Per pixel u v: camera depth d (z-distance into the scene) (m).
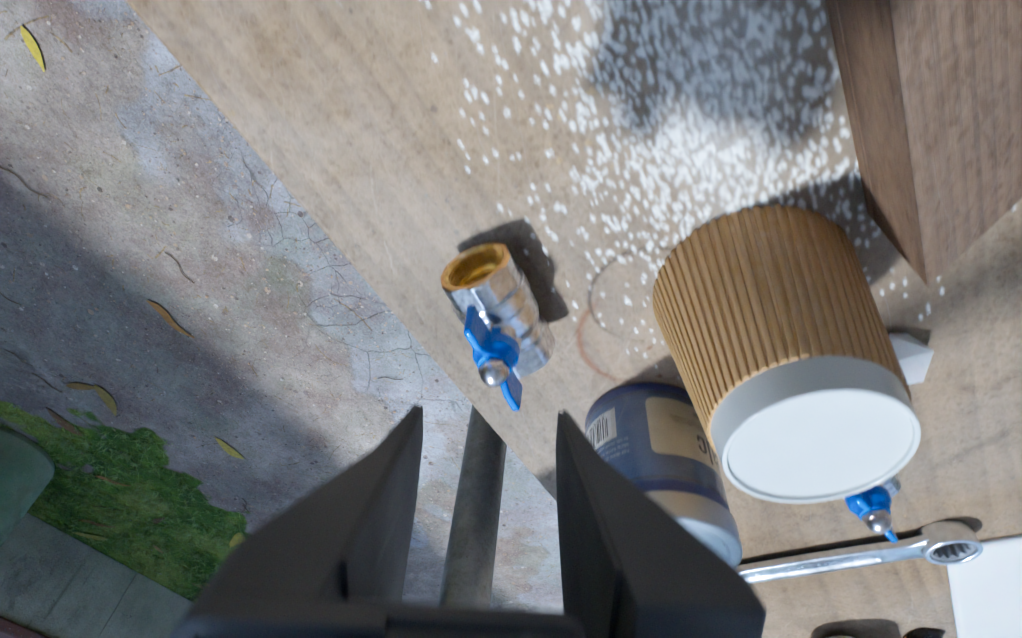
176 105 1.094
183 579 2.615
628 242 0.290
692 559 0.095
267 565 0.091
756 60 0.227
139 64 1.048
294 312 1.426
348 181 0.284
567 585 0.135
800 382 0.202
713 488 0.302
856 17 0.186
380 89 0.252
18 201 1.286
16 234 1.352
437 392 1.568
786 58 0.224
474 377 0.368
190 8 0.237
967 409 0.341
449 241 0.301
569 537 0.134
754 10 0.216
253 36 0.242
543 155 0.264
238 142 1.133
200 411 1.744
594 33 0.228
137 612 2.574
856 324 0.216
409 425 0.145
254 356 1.550
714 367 0.234
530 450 0.413
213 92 0.260
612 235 0.289
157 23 0.243
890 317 0.303
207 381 1.644
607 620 0.097
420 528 2.074
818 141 0.246
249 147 1.138
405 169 0.276
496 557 2.159
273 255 1.313
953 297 0.291
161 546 2.397
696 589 0.088
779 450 0.222
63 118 1.137
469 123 0.258
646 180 0.265
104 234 1.324
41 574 2.311
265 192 1.204
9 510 1.853
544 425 0.393
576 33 0.228
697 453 0.315
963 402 0.338
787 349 0.213
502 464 0.528
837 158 0.250
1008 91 0.196
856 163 0.248
